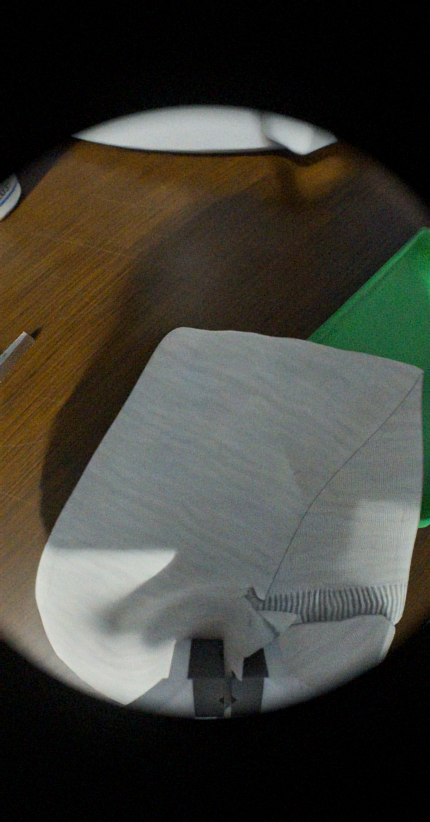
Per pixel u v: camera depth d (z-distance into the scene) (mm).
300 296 115
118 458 102
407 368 72
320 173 129
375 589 88
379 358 75
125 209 125
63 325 114
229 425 96
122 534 97
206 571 91
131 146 121
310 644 76
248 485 97
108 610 87
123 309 115
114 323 114
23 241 124
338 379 77
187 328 103
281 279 117
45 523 100
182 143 115
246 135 111
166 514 98
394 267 112
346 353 78
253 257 119
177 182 128
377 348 108
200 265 118
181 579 92
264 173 129
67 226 124
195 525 96
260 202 125
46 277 119
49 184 131
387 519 86
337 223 123
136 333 113
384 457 83
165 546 96
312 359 79
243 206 125
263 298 115
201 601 70
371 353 107
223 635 72
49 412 108
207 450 99
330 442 85
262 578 88
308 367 79
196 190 127
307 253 119
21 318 115
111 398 108
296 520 95
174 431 101
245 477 97
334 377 77
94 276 118
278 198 125
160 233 122
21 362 112
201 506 97
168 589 91
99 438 106
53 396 109
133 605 87
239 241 121
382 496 85
